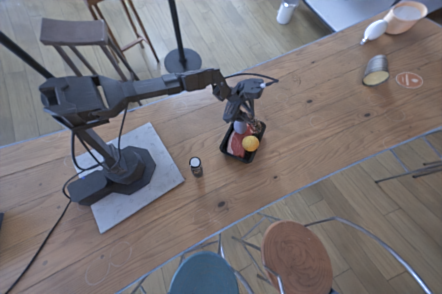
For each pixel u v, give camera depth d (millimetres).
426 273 1601
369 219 1727
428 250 1660
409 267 639
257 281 1518
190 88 442
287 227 975
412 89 970
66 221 707
